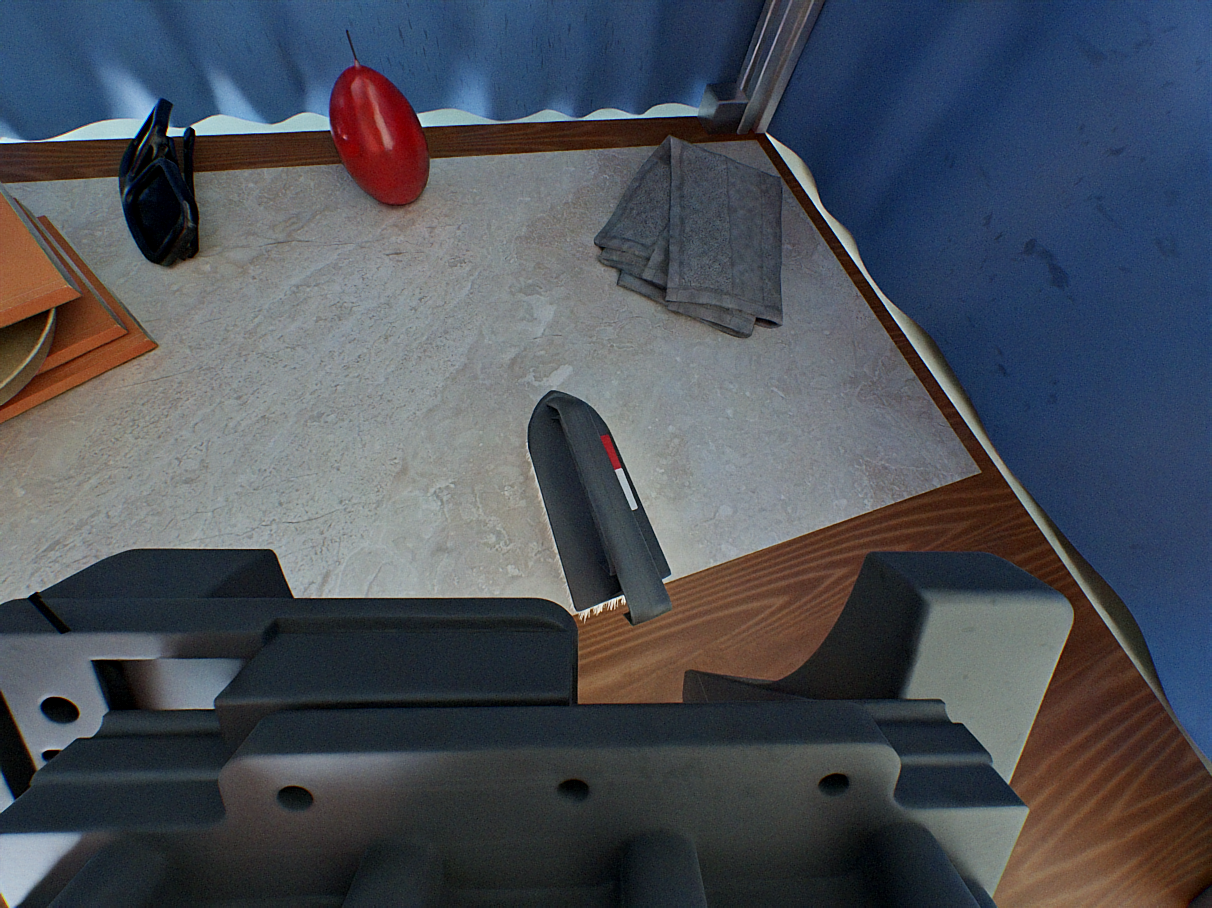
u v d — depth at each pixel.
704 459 0.330
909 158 0.402
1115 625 0.356
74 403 0.279
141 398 0.287
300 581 0.256
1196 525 0.286
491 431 0.314
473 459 0.303
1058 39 0.286
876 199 0.441
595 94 0.484
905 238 0.408
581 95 0.470
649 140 0.493
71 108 0.367
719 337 0.383
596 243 0.402
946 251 0.381
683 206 0.405
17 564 0.239
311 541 0.266
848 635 0.064
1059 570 0.340
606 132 0.487
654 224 0.403
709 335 0.382
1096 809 0.272
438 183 0.410
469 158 0.431
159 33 0.351
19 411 0.268
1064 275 0.323
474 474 0.299
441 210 0.396
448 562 0.273
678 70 0.498
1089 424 0.318
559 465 0.271
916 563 0.057
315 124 0.485
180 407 0.288
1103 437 0.313
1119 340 0.298
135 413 0.282
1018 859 0.255
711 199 0.413
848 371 0.389
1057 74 0.289
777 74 0.478
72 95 0.363
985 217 0.349
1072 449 0.331
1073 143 0.293
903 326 0.476
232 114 0.408
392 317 0.341
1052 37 0.289
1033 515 0.396
